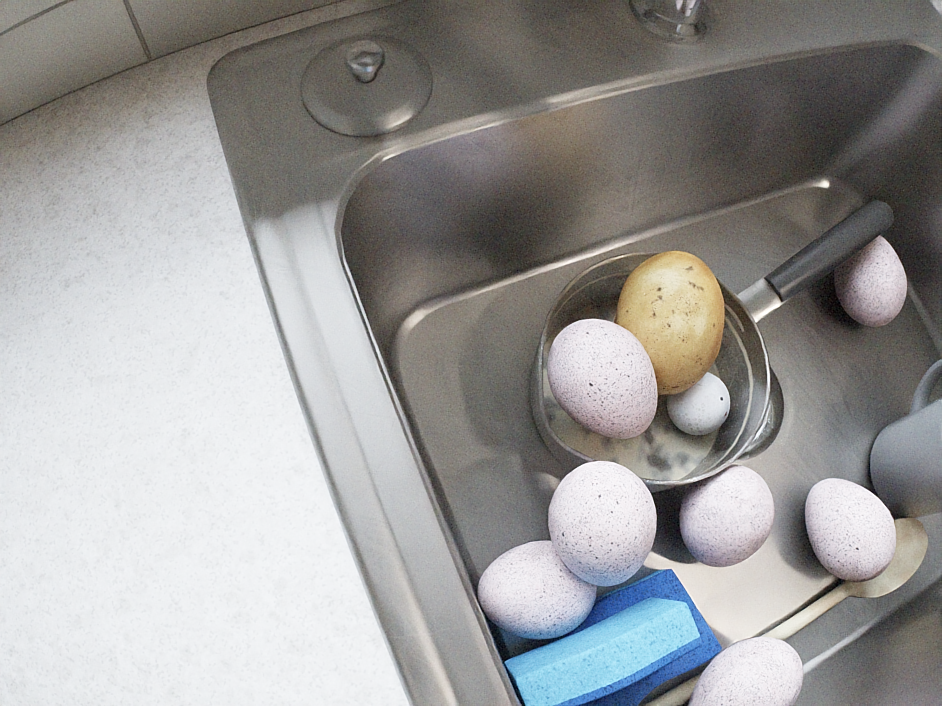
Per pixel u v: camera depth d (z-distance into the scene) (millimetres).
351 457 282
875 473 461
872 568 397
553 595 375
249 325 301
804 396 489
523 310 497
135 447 280
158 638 255
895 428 452
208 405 288
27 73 308
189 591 262
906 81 436
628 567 356
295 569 269
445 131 338
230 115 332
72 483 272
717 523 388
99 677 247
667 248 521
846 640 430
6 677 241
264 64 346
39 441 277
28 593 255
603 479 353
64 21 291
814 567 448
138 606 258
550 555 390
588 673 329
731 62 369
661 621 342
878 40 393
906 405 492
